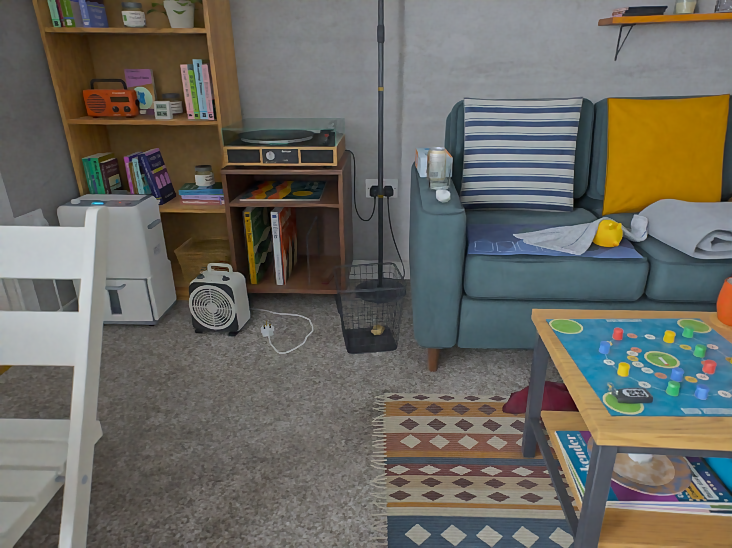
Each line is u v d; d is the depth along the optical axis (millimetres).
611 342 1121
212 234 2486
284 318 2170
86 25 1940
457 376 1769
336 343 1978
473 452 1428
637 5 2052
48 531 1222
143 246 1983
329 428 1530
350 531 1204
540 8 2071
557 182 1913
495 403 1626
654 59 2121
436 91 2207
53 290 2029
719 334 1150
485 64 2157
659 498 1073
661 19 1934
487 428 1518
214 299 1990
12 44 1817
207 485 1337
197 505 1279
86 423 774
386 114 2254
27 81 1886
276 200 2034
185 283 2330
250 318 2174
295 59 2189
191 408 1626
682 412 906
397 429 1518
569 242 1637
